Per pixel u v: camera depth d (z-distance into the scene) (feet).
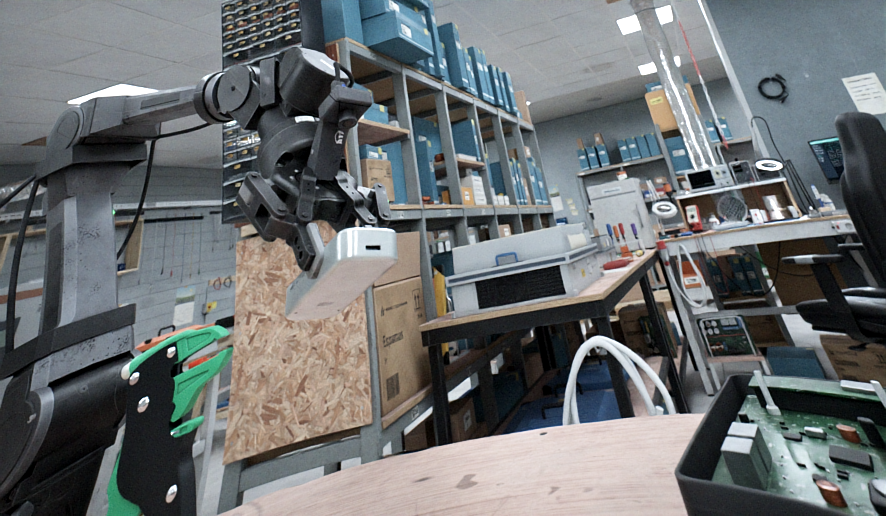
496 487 1.870
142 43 15.295
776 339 15.326
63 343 2.169
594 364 10.064
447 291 9.999
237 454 6.733
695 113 16.776
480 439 2.289
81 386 2.134
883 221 9.286
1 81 15.854
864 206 9.421
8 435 2.072
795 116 15.823
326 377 6.619
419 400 7.158
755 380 1.726
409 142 9.048
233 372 7.026
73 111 2.493
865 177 9.449
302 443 6.665
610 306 7.095
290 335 6.914
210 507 14.540
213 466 17.669
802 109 15.821
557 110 34.163
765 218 13.687
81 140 2.449
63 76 16.285
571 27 20.651
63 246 2.348
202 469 13.073
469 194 10.796
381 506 1.981
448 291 9.993
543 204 15.540
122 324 2.302
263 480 6.614
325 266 1.418
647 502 1.638
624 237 13.537
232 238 30.099
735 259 16.015
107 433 2.172
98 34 14.394
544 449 2.057
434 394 7.231
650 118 34.570
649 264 12.084
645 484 1.720
